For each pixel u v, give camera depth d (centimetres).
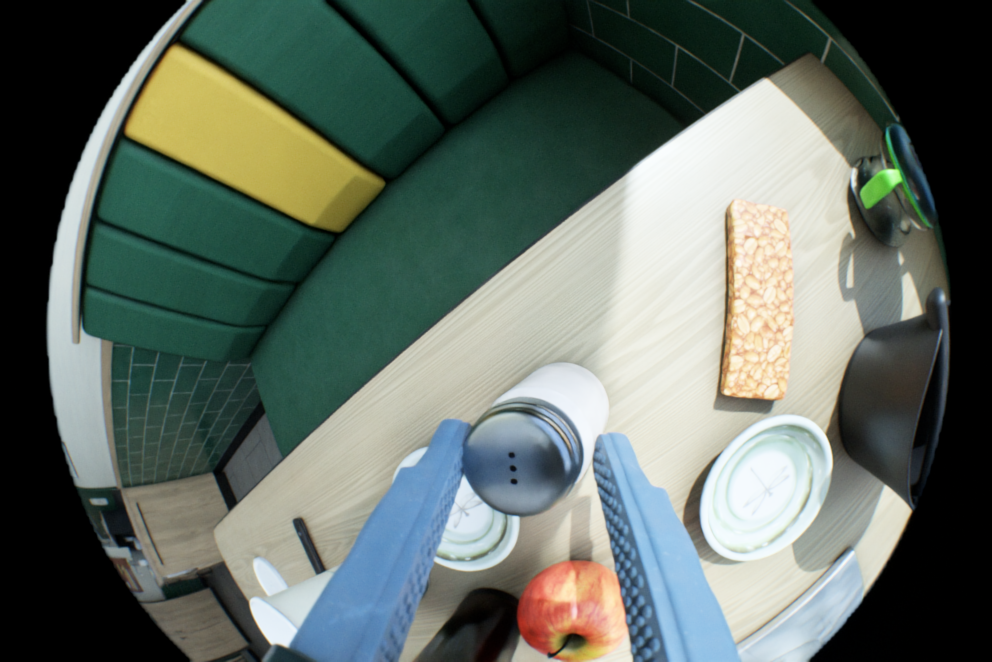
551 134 51.0
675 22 26.8
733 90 29.0
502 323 21.3
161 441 89.5
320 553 26.6
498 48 45.1
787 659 7.7
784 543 12.0
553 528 19.3
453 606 21.2
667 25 28.5
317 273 68.0
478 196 54.7
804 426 12.6
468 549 19.9
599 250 19.5
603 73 48.4
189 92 21.8
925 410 6.7
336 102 39.0
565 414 10.5
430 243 57.2
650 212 18.5
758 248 14.9
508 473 9.4
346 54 33.1
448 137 58.6
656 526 6.3
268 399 72.2
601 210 19.6
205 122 27.5
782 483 13.8
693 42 27.6
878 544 8.2
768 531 13.4
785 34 13.5
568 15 44.1
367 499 24.4
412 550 5.6
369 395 24.6
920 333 5.8
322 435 26.4
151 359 60.7
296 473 27.7
